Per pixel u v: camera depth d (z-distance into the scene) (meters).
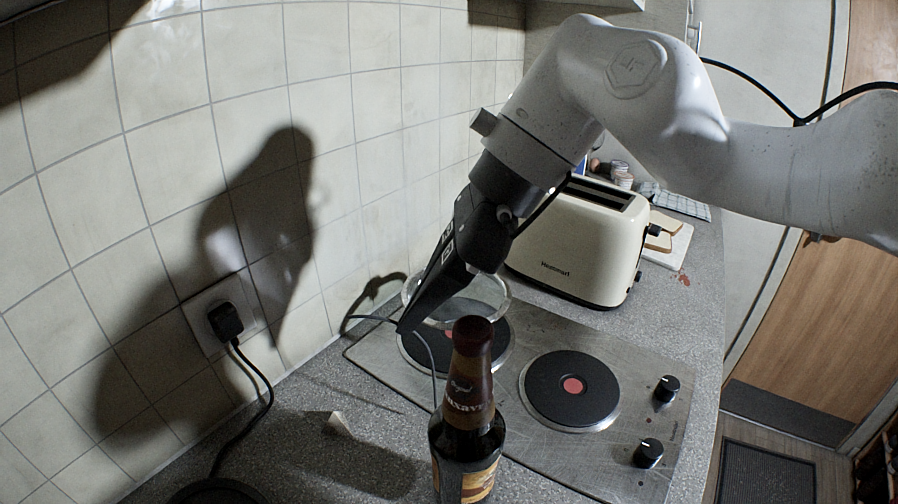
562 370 0.532
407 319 0.358
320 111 0.442
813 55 0.684
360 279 0.613
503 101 0.821
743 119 0.939
